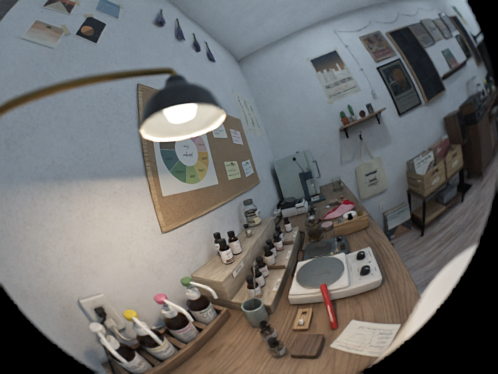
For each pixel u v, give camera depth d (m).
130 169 0.380
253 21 1.434
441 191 0.489
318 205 0.947
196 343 0.123
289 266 0.405
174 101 0.159
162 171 0.461
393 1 0.829
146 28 0.622
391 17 0.931
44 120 0.194
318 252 0.410
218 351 0.107
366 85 1.245
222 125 0.921
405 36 0.842
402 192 0.921
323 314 0.151
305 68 1.610
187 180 0.537
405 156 0.956
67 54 0.262
